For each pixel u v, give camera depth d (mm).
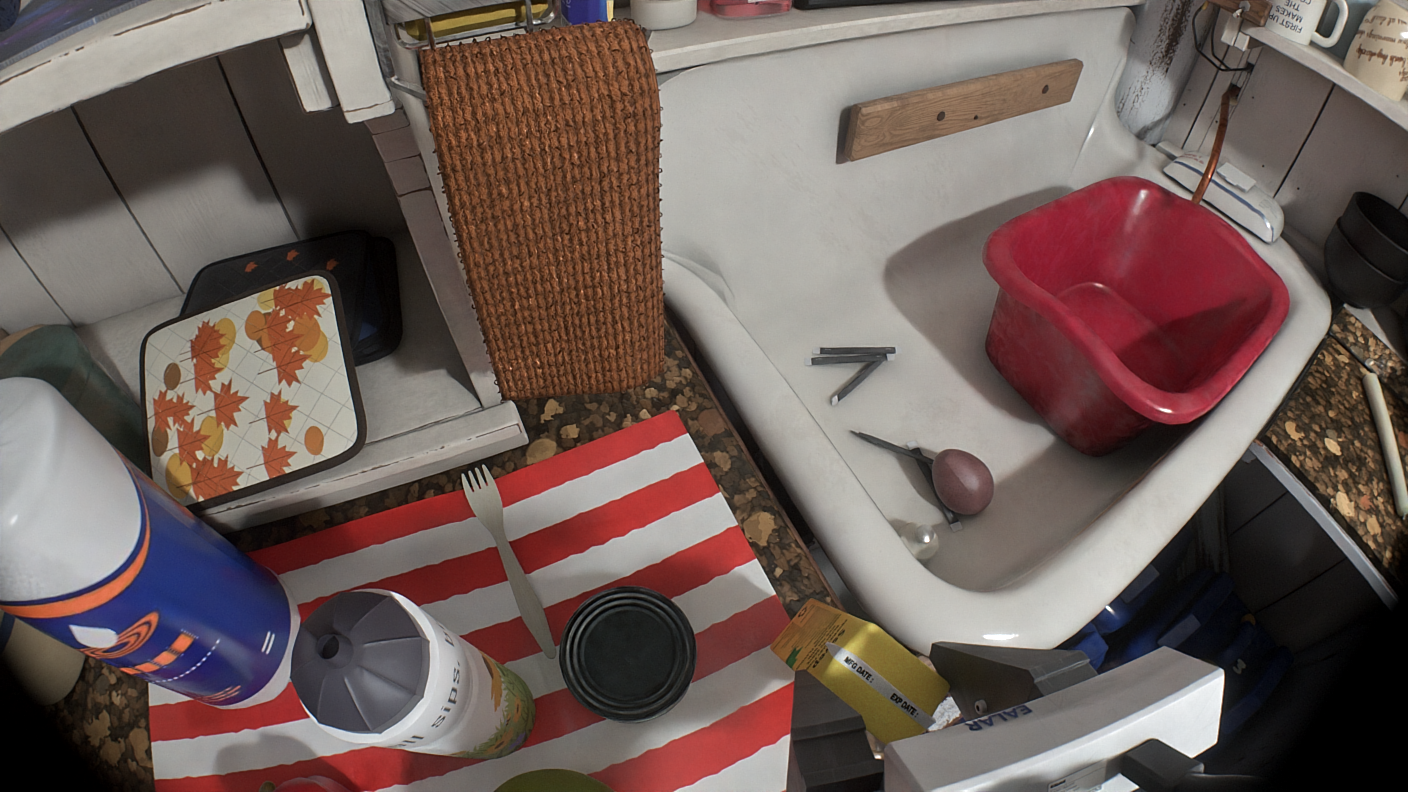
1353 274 497
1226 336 603
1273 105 652
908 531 508
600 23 214
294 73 195
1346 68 457
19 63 136
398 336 467
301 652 162
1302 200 639
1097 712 97
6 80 128
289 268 489
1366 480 369
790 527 424
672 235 600
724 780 273
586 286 242
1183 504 380
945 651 225
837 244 733
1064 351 552
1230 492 813
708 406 492
